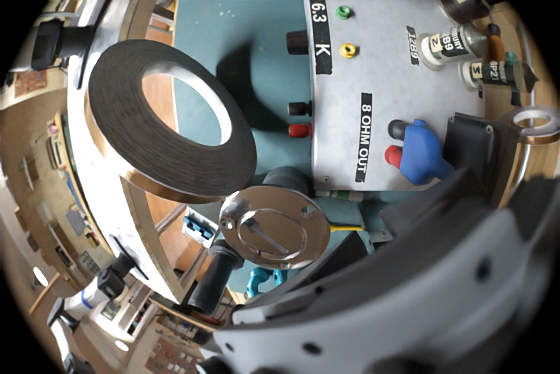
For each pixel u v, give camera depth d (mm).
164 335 1412
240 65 138
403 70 75
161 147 59
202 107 162
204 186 72
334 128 102
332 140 106
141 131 51
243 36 123
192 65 109
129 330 2337
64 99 587
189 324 1496
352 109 95
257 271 255
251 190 102
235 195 106
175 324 1663
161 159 57
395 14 56
